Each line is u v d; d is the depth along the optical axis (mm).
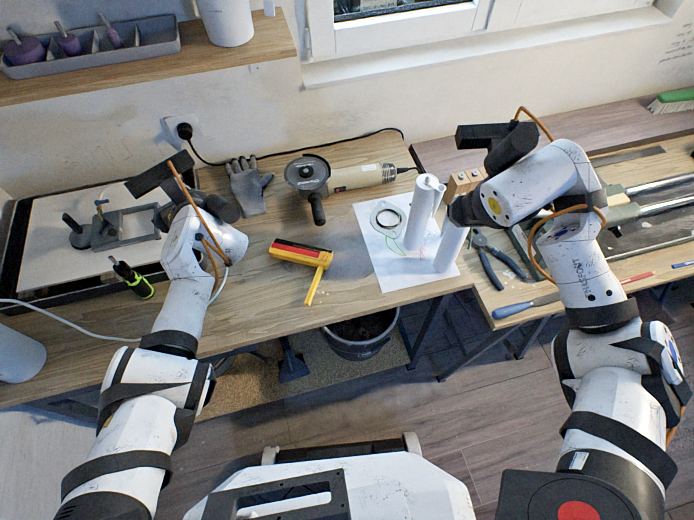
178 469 1532
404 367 1729
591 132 1332
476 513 1444
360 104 1175
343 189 1092
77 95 934
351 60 1117
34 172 1076
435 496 325
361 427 1603
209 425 1615
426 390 1675
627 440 372
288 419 1623
